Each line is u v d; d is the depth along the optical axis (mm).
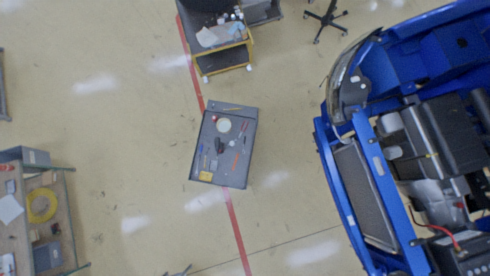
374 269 1299
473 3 1178
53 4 4022
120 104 3681
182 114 3647
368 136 1205
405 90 1316
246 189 3323
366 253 1292
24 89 3732
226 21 3105
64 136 3586
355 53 1264
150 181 3455
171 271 3225
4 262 2414
